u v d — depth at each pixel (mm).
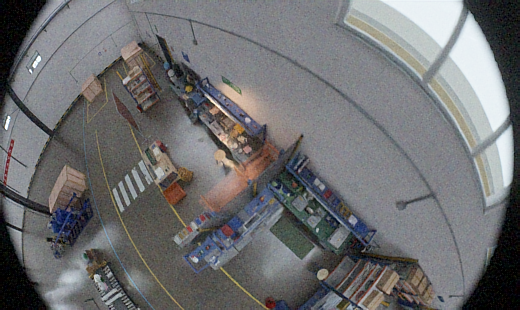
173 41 3947
